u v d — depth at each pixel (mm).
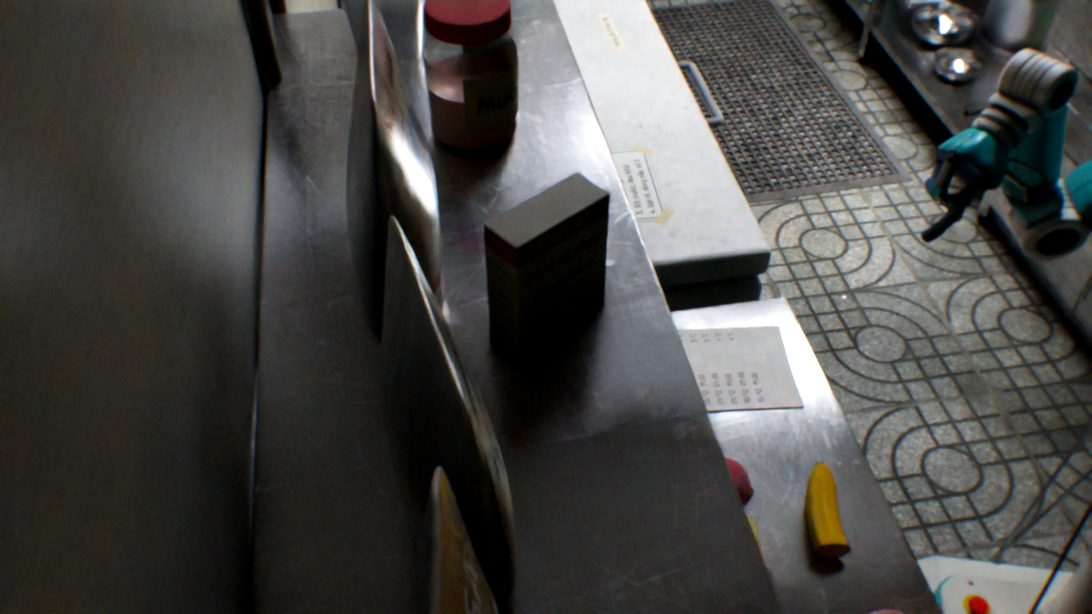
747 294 1606
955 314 2654
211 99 606
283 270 690
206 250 536
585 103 837
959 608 1790
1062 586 1940
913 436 2366
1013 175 1237
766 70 3497
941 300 2692
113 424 345
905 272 2771
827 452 1271
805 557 1164
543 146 793
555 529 543
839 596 1128
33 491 271
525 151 789
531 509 552
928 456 2324
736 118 3300
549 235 579
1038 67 1206
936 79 3157
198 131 554
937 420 2400
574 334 647
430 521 309
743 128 3258
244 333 617
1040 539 2167
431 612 283
